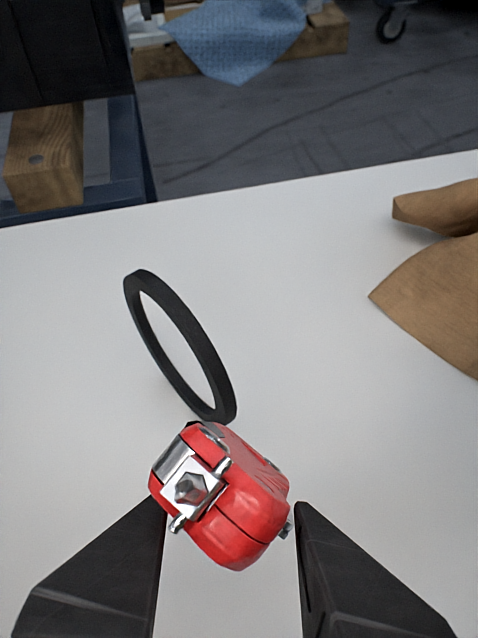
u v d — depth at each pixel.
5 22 0.634
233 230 0.481
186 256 0.463
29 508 0.326
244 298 0.427
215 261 0.456
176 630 0.279
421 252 0.413
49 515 0.323
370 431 0.346
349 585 0.125
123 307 0.428
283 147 1.824
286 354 0.389
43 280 0.454
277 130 1.895
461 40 2.265
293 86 2.093
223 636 0.276
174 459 0.130
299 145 1.827
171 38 2.117
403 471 0.328
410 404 0.357
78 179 0.666
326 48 2.227
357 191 0.507
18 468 0.344
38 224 0.502
